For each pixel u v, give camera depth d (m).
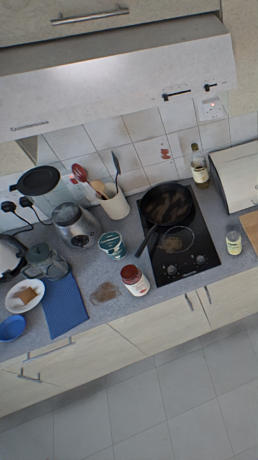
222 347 2.022
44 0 0.681
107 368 1.734
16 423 1.777
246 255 1.398
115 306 1.259
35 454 1.691
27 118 0.702
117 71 0.719
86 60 0.689
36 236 1.463
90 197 1.530
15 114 0.689
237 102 1.069
